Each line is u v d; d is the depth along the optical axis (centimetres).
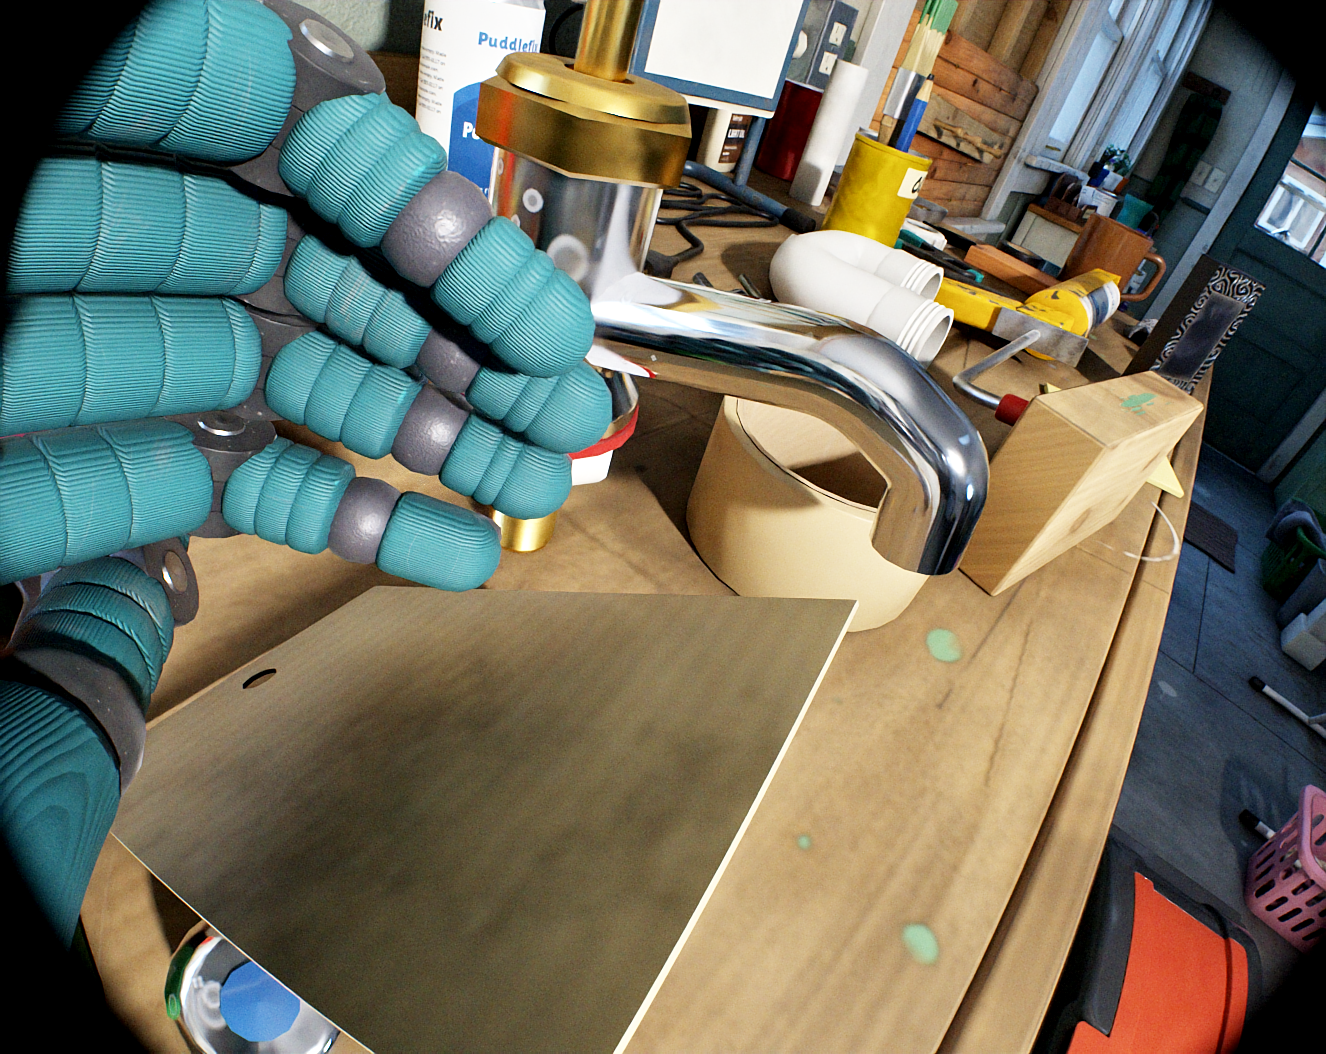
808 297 39.8
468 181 6.5
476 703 10.9
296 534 9.4
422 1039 5.5
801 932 14.1
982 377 44.5
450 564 10.1
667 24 44.6
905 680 20.8
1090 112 207.1
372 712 11.4
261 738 11.5
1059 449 22.0
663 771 8.2
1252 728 166.6
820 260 39.7
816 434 26.3
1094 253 72.6
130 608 8.0
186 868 8.4
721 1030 12.2
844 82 65.0
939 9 47.0
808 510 18.7
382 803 8.9
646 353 14.3
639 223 13.9
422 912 6.9
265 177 5.8
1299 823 114.7
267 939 6.9
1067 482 22.0
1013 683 22.0
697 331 13.6
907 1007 13.3
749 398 14.1
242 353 8.0
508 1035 5.4
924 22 47.9
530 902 6.8
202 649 15.2
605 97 11.6
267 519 9.2
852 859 15.7
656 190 13.7
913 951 14.2
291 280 7.3
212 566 17.0
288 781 10.0
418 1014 5.7
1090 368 54.7
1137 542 32.5
